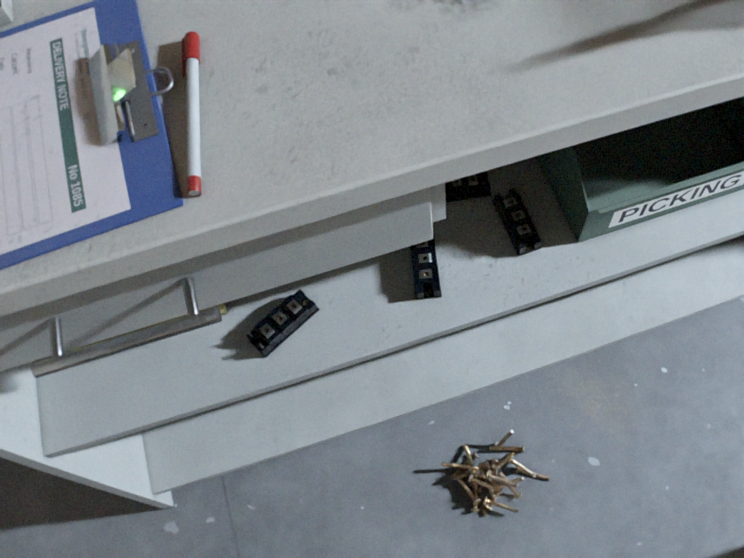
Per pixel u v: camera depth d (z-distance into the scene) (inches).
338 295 36.69
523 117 19.65
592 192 39.35
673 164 40.20
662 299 51.57
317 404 48.11
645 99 19.94
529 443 50.54
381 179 18.81
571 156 34.90
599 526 47.70
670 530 47.45
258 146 19.27
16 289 17.36
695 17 21.49
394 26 21.35
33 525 47.64
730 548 46.75
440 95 20.05
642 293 51.82
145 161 18.94
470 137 19.34
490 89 20.14
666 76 20.35
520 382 52.72
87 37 21.20
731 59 20.67
